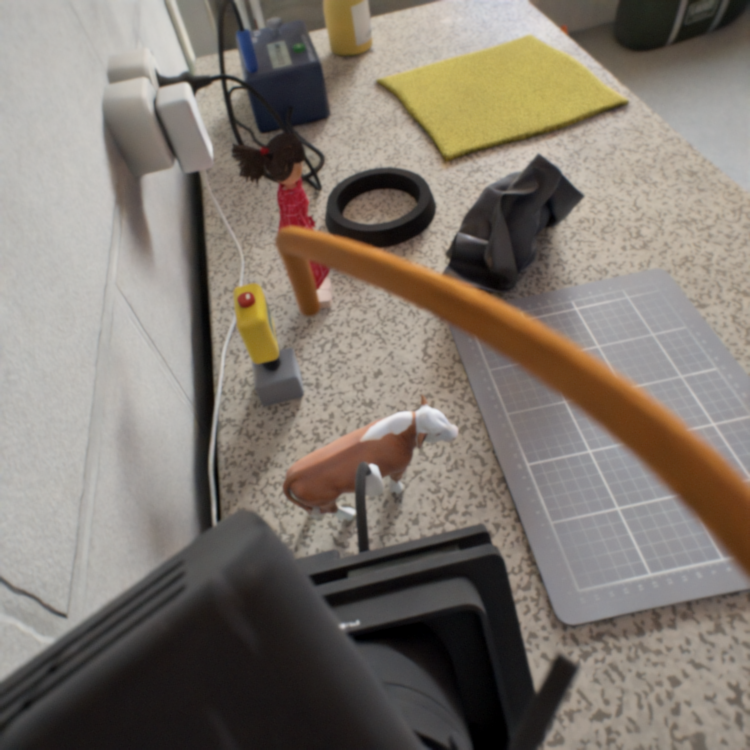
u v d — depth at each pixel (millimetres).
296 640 73
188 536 460
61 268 357
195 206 847
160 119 544
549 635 383
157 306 534
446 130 784
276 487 479
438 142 768
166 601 76
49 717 64
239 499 477
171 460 465
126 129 529
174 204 713
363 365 550
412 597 181
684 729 344
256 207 738
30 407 284
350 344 569
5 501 247
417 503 453
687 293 553
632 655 370
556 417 482
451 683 171
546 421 481
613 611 384
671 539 408
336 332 582
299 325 595
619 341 523
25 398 282
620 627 380
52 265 346
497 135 760
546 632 384
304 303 120
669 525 414
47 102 405
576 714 354
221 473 496
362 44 968
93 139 478
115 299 434
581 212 648
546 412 486
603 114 767
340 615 181
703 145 2199
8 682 84
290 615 73
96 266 414
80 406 336
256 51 843
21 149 347
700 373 491
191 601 70
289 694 71
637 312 542
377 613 177
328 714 73
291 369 518
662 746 341
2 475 250
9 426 263
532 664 374
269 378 515
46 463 286
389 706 81
